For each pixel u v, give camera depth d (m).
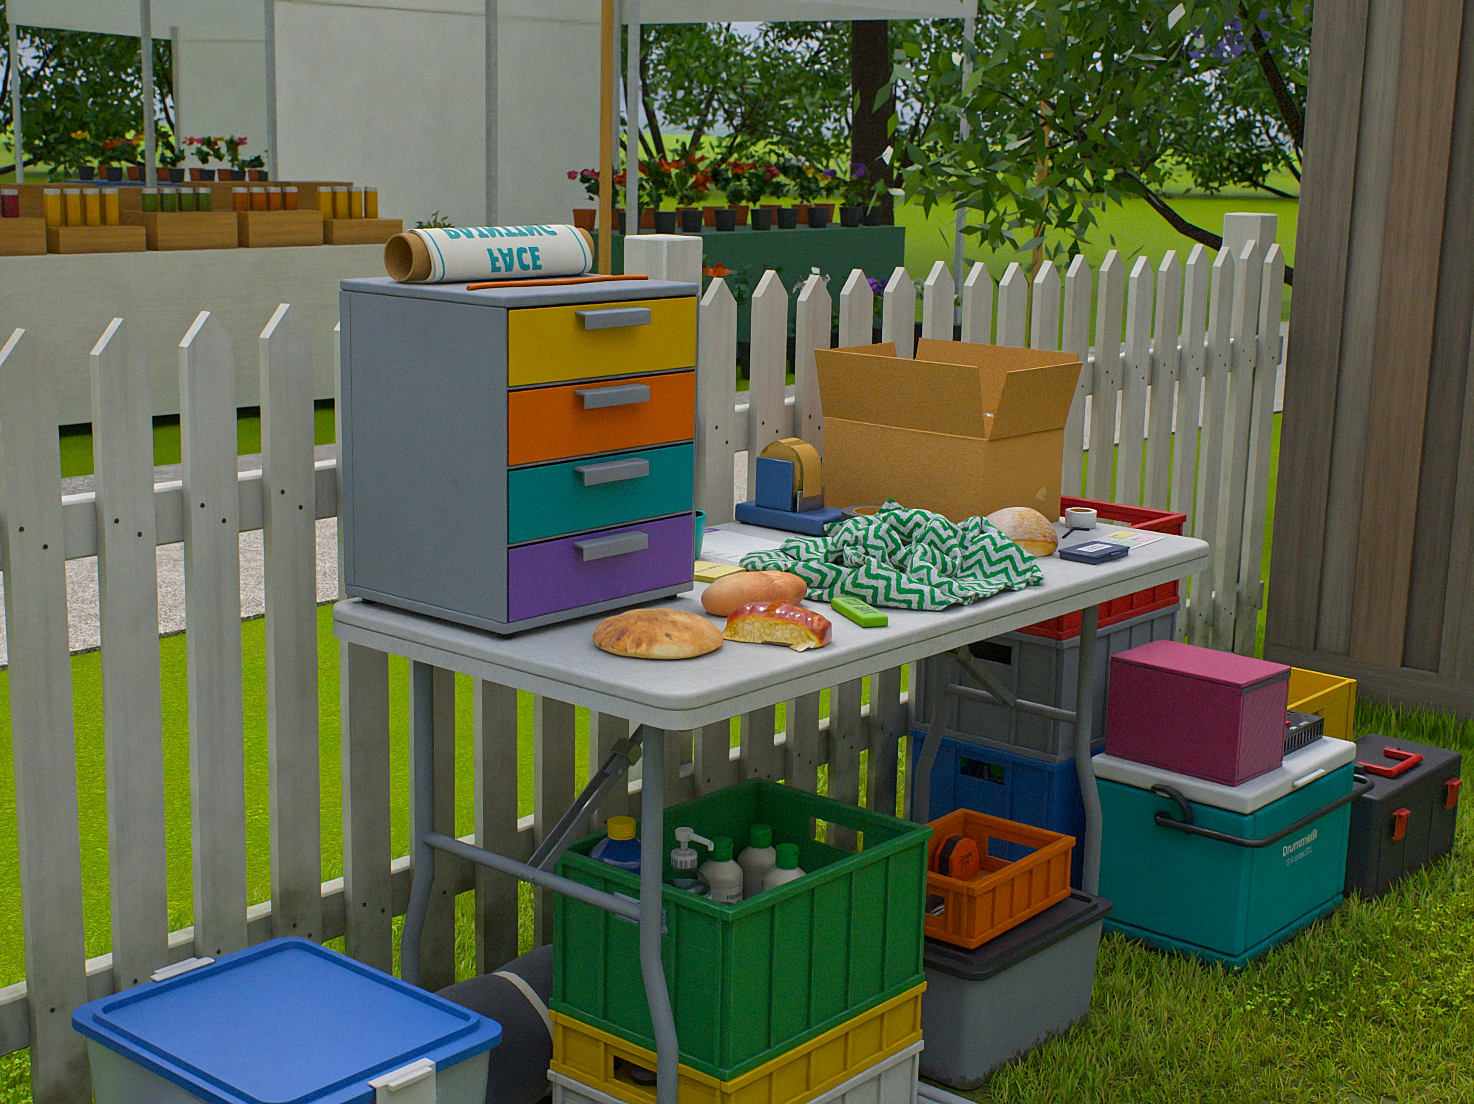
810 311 3.317
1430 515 4.536
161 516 2.455
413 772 2.817
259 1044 2.093
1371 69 4.480
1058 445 3.142
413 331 2.388
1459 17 4.328
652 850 2.309
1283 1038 3.041
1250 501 4.655
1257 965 3.307
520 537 2.353
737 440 3.255
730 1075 2.380
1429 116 4.399
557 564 2.406
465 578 2.390
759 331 3.227
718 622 2.484
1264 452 4.658
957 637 2.551
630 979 2.468
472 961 3.233
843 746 3.572
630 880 2.431
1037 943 2.887
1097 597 2.804
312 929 2.710
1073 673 3.418
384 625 2.459
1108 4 6.987
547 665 2.283
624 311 2.402
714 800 2.733
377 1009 2.181
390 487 2.455
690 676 2.239
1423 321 4.471
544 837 3.025
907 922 2.628
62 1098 2.451
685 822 2.698
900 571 2.711
